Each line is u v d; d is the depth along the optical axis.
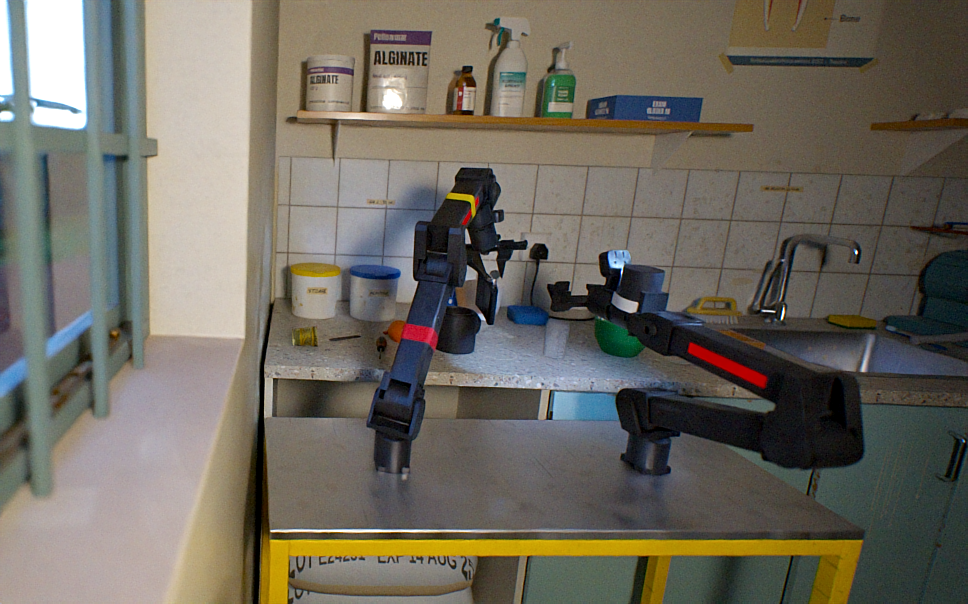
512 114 1.554
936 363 1.452
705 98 1.658
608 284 1.042
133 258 0.661
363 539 0.779
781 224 1.709
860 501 1.239
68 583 0.343
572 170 1.696
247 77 0.750
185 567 0.381
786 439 0.697
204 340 0.806
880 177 1.673
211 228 0.791
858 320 1.650
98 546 0.377
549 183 1.706
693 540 0.805
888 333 1.623
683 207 1.708
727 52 1.631
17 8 0.358
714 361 0.812
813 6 1.600
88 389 0.577
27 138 0.374
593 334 1.520
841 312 1.756
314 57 1.524
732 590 1.292
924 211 1.688
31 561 0.361
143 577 0.350
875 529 1.251
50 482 0.429
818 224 1.705
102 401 0.554
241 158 0.771
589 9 1.620
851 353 1.626
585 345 1.423
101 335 0.540
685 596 1.299
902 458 1.216
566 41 1.639
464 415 1.759
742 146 1.682
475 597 1.600
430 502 0.845
